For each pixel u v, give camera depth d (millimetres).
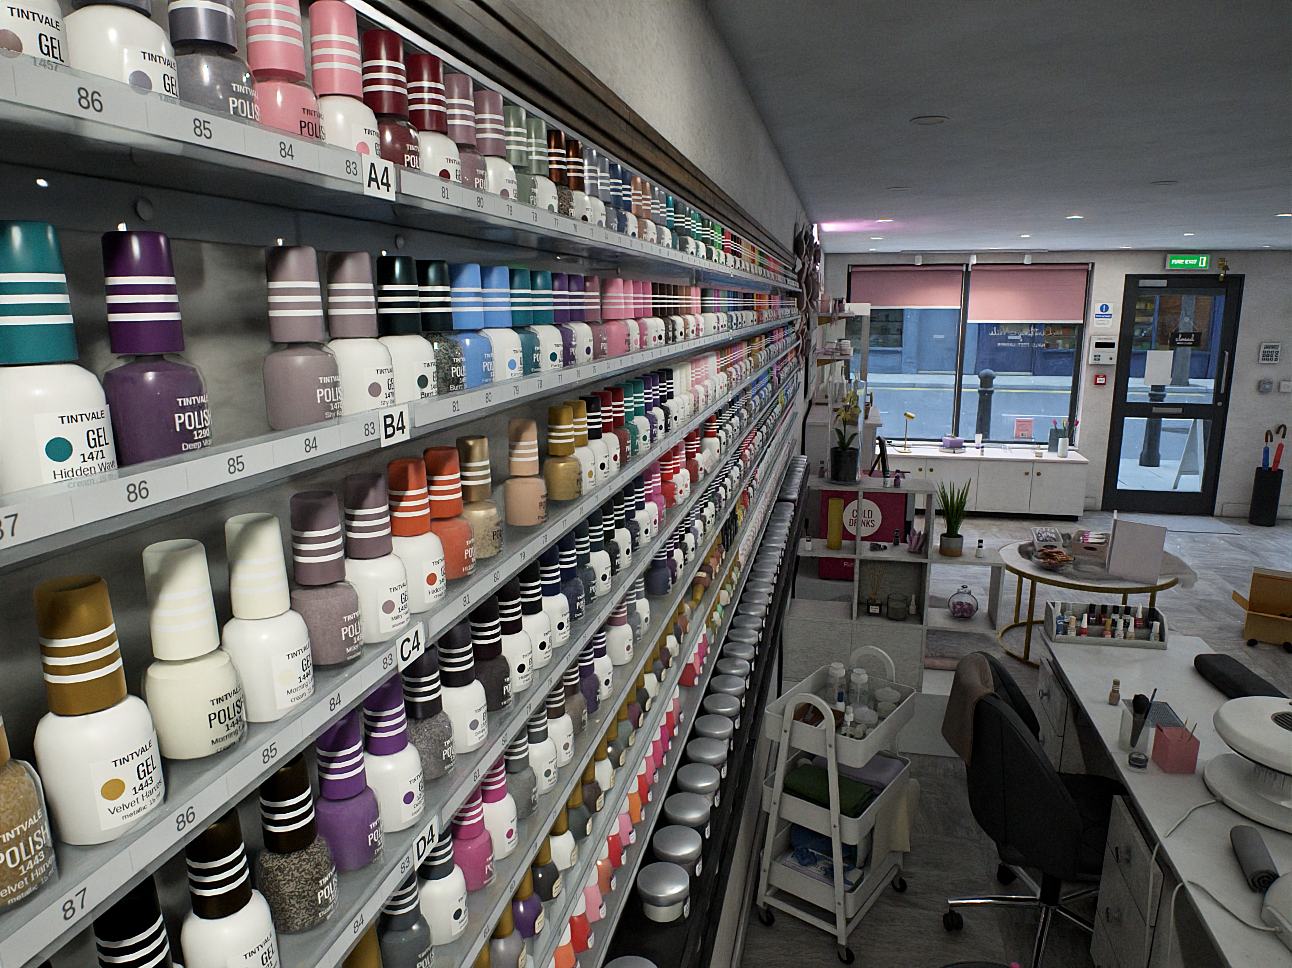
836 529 3513
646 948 825
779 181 2696
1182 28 1375
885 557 3420
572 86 628
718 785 1056
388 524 364
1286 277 6922
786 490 2679
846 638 3530
